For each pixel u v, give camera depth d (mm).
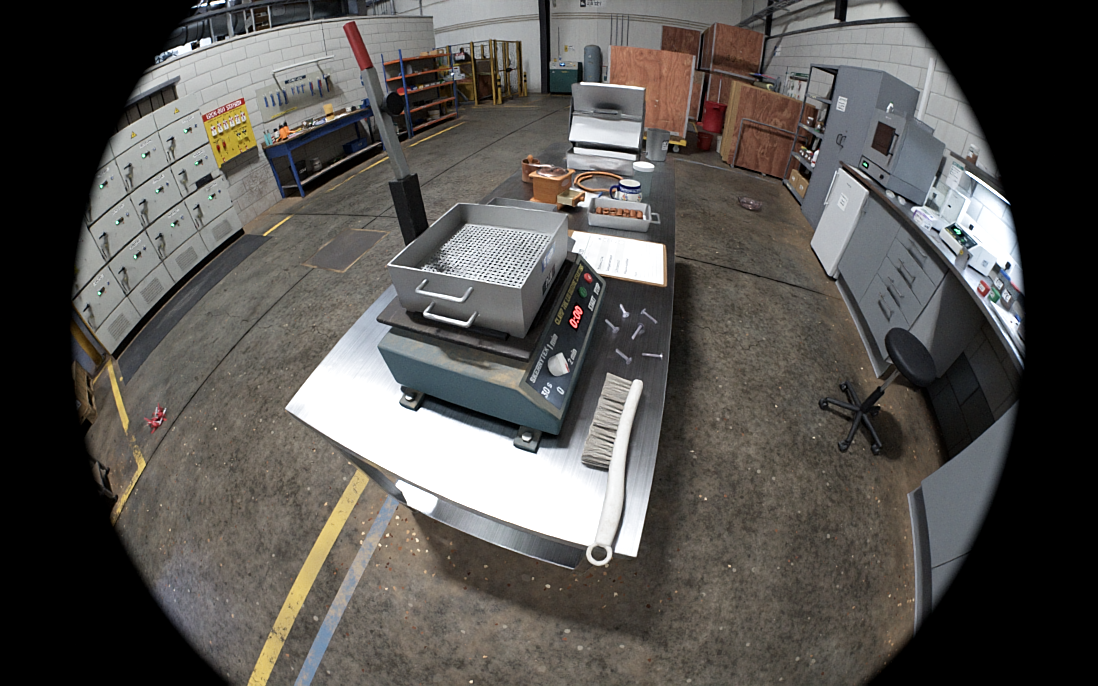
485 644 780
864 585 706
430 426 571
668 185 1382
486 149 4486
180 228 2202
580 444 547
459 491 487
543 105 7899
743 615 779
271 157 3360
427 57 5692
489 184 3381
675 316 1873
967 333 950
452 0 8635
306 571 876
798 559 882
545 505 472
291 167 3401
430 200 3152
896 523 843
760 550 946
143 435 1118
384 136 446
